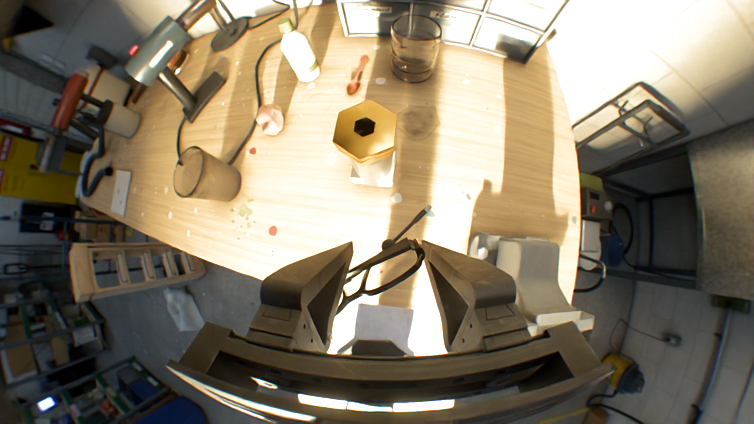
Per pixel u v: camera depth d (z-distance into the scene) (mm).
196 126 348
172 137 354
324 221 301
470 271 78
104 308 1327
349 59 333
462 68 316
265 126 302
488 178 291
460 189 293
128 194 355
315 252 297
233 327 1182
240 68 357
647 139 349
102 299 1345
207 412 1096
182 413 919
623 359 755
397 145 306
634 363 647
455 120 305
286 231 304
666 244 715
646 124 357
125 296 1303
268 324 61
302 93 330
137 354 1214
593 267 829
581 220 621
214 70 367
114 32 244
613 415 641
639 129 429
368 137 169
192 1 273
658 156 461
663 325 584
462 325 73
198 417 1001
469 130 302
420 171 300
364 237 295
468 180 293
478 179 292
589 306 1003
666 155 415
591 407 819
